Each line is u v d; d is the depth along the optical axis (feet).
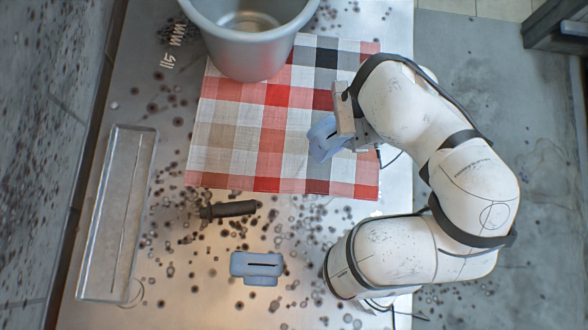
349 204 3.074
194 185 2.970
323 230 3.001
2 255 2.271
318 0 2.465
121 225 2.836
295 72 3.296
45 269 2.754
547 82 6.871
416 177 6.164
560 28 6.238
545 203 6.297
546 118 6.688
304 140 3.156
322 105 3.249
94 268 2.746
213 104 3.146
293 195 3.043
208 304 2.781
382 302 2.672
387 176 3.166
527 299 5.878
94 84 3.212
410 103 1.565
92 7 3.036
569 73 6.969
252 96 3.200
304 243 2.958
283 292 2.857
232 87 3.200
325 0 3.511
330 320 2.845
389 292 2.071
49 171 2.671
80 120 3.049
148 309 2.731
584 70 7.020
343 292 1.777
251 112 3.165
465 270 1.469
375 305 2.662
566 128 6.679
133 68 3.155
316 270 2.922
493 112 6.604
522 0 7.255
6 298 2.344
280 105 3.208
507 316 5.782
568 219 6.272
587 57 7.098
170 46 3.238
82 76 2.992
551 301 5.911
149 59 3.189
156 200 2.919
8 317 2.388
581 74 6.992
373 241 1.452
